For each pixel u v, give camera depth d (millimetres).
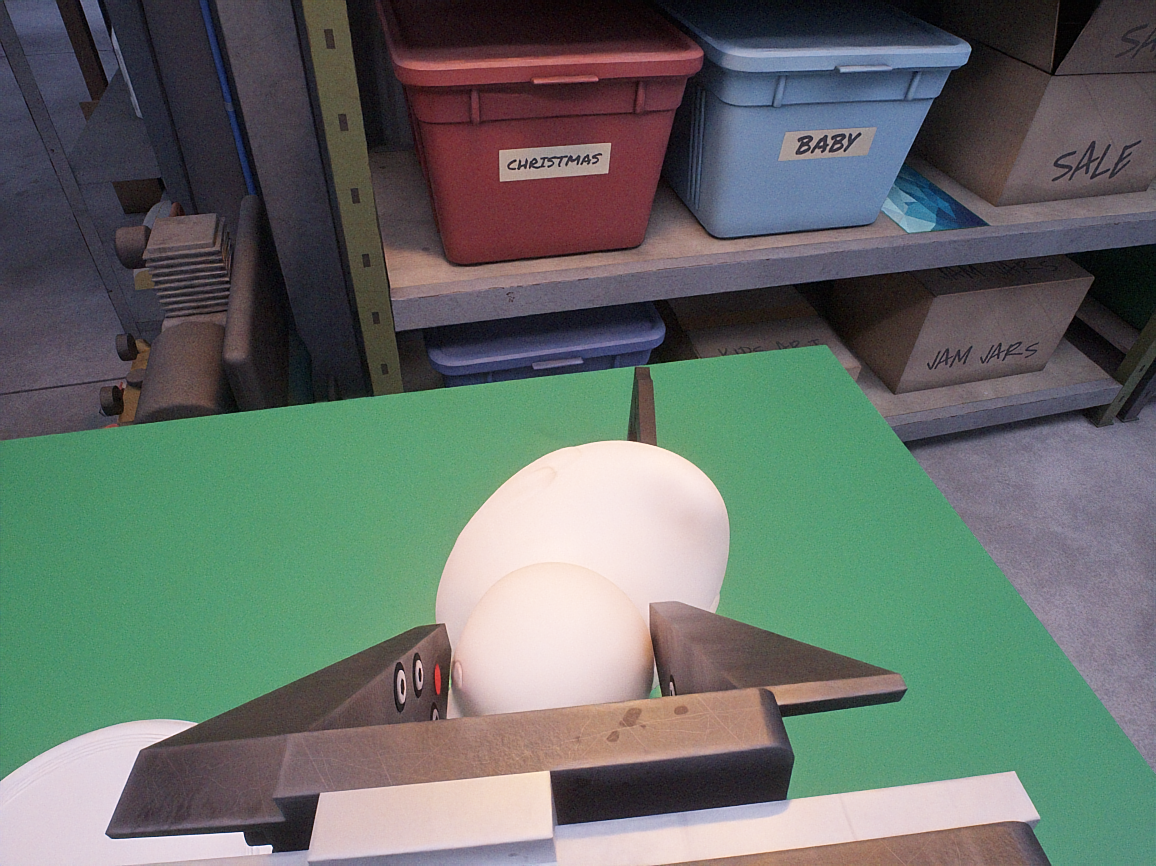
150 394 1074
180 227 1247
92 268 2308
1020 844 69
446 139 1046
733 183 1233
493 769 73
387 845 68
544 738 76
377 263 1092
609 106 1069
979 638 590
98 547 615
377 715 112
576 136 1096
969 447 1878
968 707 546
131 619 568
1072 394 1831
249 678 537
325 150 1620
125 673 535
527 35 1088
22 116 3190
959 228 1405
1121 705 1368
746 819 73
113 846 426
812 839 71
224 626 568
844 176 1282
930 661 573
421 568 616
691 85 1248
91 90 2360
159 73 1356
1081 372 1901
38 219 2524
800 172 1251
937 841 69
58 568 598
